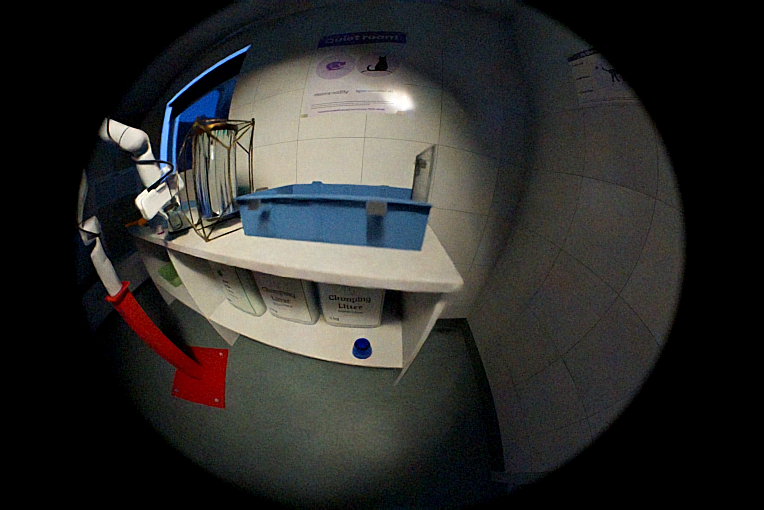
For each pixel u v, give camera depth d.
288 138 0.600
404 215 0.346
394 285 0.296
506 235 0.757
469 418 0.442
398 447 0.329
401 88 0.477
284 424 0.370
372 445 0.341
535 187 0.533
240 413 0.328
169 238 0.329
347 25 0.250
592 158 0.204
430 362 0.836
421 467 0.196
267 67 0.372
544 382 0.268
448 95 0.474
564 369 0.220
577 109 0.164
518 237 0.667
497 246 0.791
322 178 0.691
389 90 0.485
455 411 0.503
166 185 0.234
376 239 0.371
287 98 0.496
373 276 0.291
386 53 0.374
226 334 0.693
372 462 0.240
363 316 0.698
